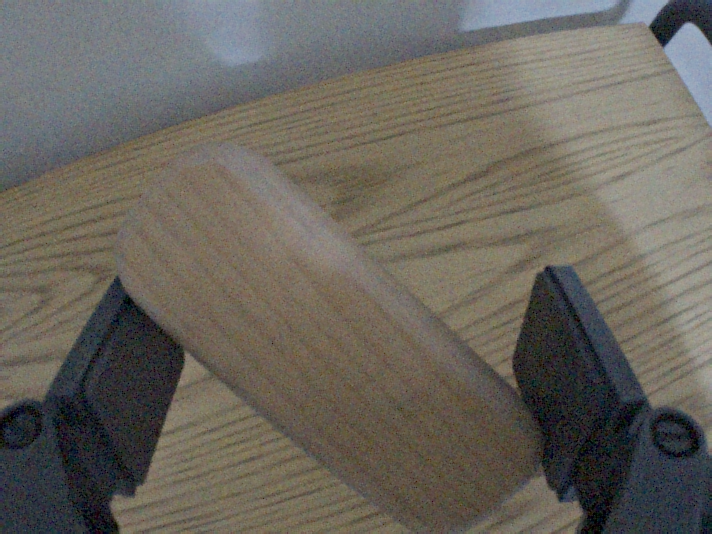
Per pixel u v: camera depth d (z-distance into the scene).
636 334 0.173
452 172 0.190
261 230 0.080
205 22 0.177
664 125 0.201
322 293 0.081
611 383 0.068
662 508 0.051
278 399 0.085
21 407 0.065
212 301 0.082
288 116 0.196
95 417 0.070
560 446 0.081
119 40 0.167
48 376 0.163
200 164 0.079
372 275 0.082
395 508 0.088
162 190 0.080
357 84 0.202
